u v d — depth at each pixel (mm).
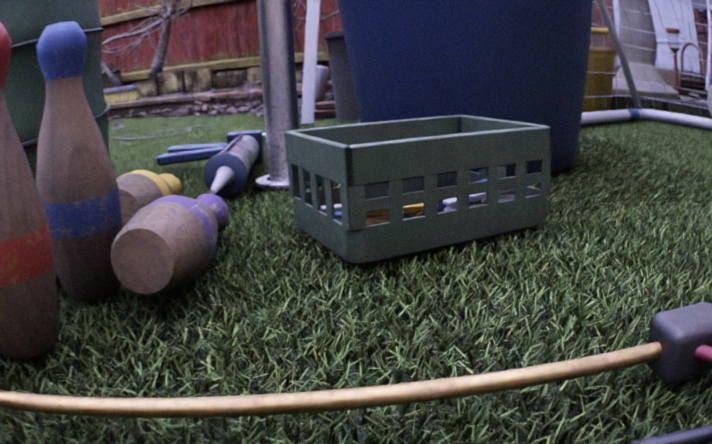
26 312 269
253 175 793
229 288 419
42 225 276
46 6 497
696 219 493
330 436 235
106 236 356
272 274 444
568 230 483
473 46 609
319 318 361
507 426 225
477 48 610
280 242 480
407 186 565
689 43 1940
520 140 440
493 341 309
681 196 579
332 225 424
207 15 4300
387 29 651
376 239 404
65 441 226
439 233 427
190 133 1461
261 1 654
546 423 216
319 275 428
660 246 420
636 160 817
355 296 377
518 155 442
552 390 235
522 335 305
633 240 430
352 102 1355
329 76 3463
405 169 401
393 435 222
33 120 509
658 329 223
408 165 401
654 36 1558
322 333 314
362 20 680
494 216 446
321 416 255
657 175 695
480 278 408
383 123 533
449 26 607
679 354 208
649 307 305
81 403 207
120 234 321
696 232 452
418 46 634
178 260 326
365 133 528
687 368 211
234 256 457
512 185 447
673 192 621
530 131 442
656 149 909
